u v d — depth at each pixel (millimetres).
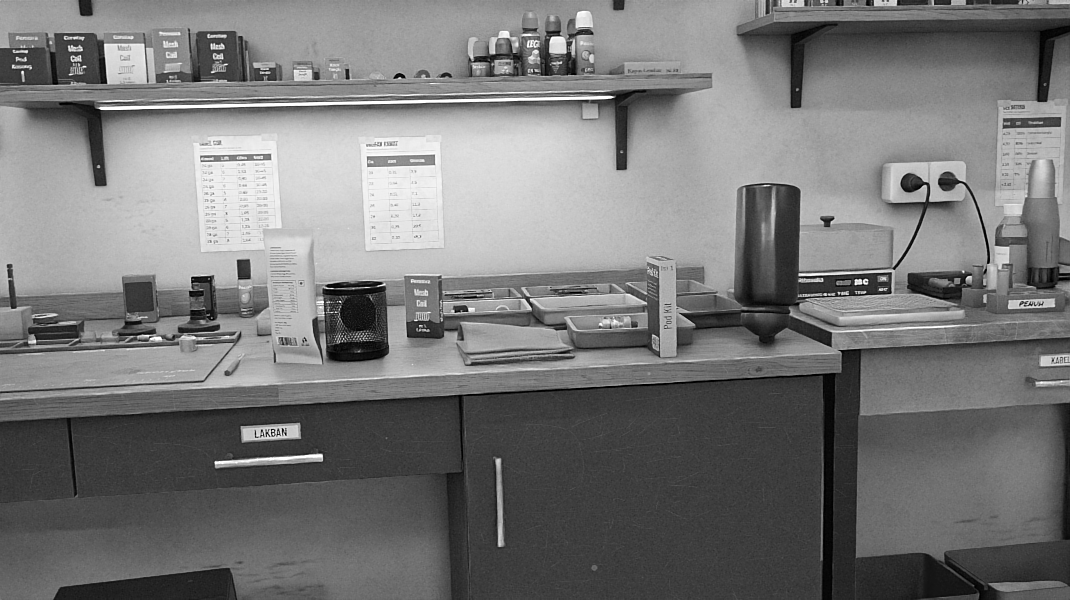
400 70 1912
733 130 2012
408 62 1912
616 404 1389
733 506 1432
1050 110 2093
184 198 1891
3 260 1864
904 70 2041
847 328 1583
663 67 1802
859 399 1620
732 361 1390
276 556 2005
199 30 1855
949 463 2171
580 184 1986
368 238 1945
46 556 1946
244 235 1914
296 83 1698
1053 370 1657
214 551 1988
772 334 1467
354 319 1426
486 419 1368
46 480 1322
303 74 1724
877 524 2168
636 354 1429
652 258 1416
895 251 2091
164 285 1908
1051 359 1652
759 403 1416
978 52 2057
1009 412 2174
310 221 1927
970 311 1707
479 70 1805
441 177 1947
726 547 1439
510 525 1392
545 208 1983
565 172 1979
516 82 1746
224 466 1311
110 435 1325
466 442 1368
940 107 2062
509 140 1956
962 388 1640
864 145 2051
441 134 1938
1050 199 1918
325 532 2012
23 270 1871
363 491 2011
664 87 1780
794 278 1460
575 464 1393
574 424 1385
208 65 1701
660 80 1778
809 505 1447
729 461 1422
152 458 1336
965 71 2059
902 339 1580
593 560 1415
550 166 1973
